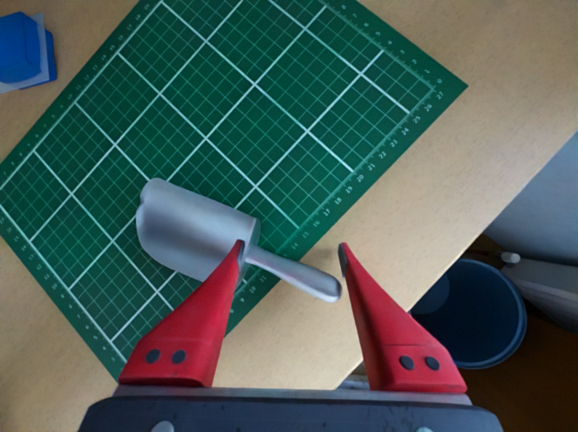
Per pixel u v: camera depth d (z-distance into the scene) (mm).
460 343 637
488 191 140
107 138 173
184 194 148
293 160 154
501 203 138
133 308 163
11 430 173
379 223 147
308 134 153
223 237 155
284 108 157
